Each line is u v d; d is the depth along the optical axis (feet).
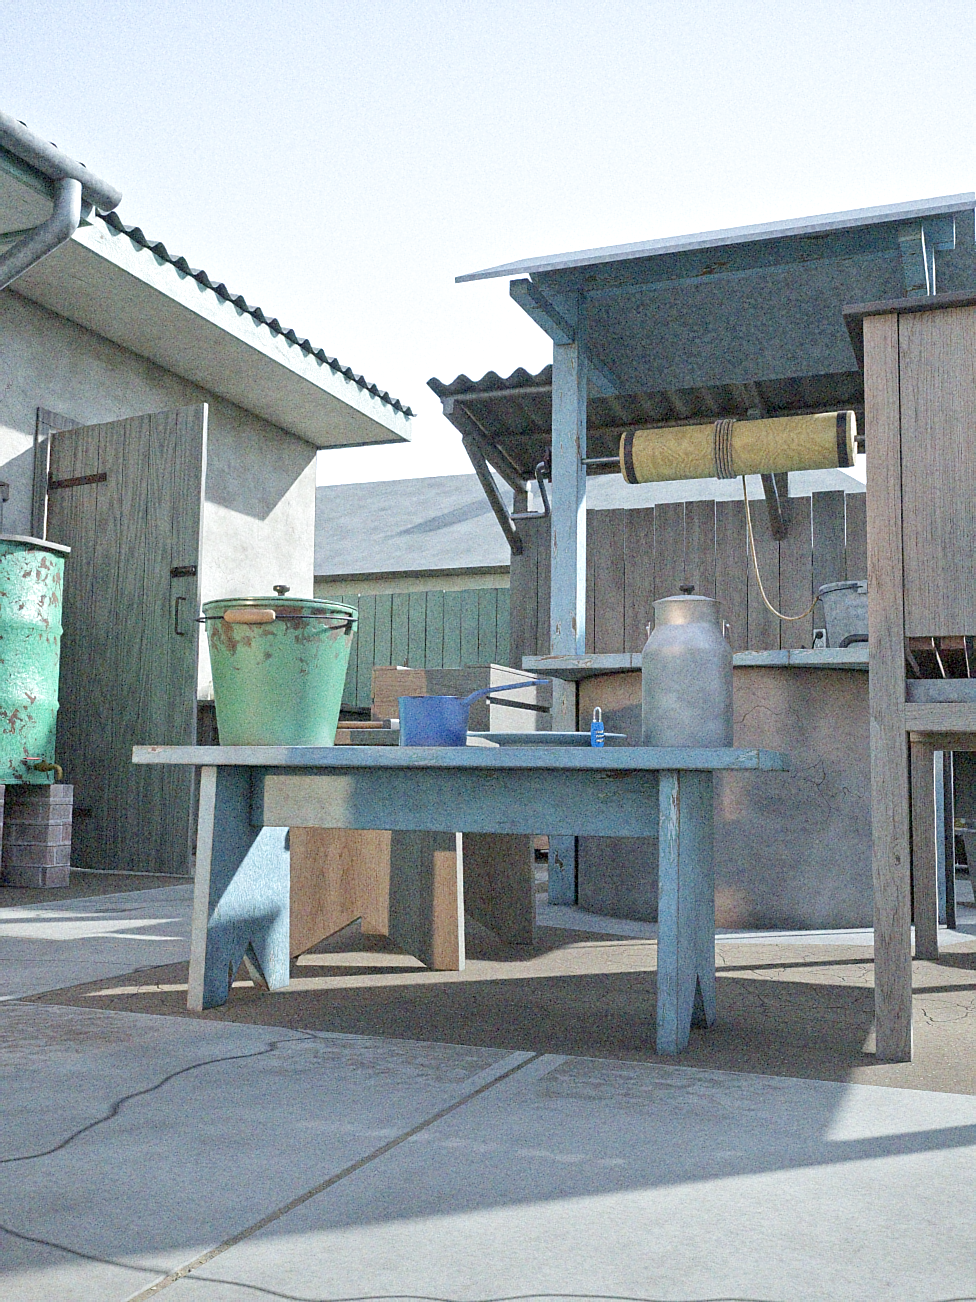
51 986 7.650
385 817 7.134
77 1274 3.263
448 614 23.888
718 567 21.545
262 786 7.452
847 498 20.848
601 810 6.669
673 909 6.080
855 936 10.634
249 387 21.401
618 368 15.181
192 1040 6.157
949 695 6.186
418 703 7.057
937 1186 4.071
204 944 7.018
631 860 11.737
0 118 13.048
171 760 7.138
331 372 21.489
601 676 12.302
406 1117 4.813
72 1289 3.167
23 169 13.893
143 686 16.379
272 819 7.405
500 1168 4.198
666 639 6.465
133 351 19.657
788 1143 4.534
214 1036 6.258
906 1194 3.988
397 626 24.264
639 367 15.103
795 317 14.011
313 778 7.330
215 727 20.858
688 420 20.393
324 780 7.302
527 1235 3.585
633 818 6.601
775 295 13.795
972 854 13.434
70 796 14.617
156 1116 4.780
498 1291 3.190
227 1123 4.697
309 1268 3.323
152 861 16.007
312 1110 4.896
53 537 17.596
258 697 7.152
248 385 21.292
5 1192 3.892
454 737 7.082
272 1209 3.771
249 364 20.204
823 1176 4.159
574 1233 3.606
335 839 8.992
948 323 6.201
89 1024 6.510
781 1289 3.227
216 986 7.100
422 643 24.025
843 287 13.536
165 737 16.084
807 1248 3.514
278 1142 4.462
